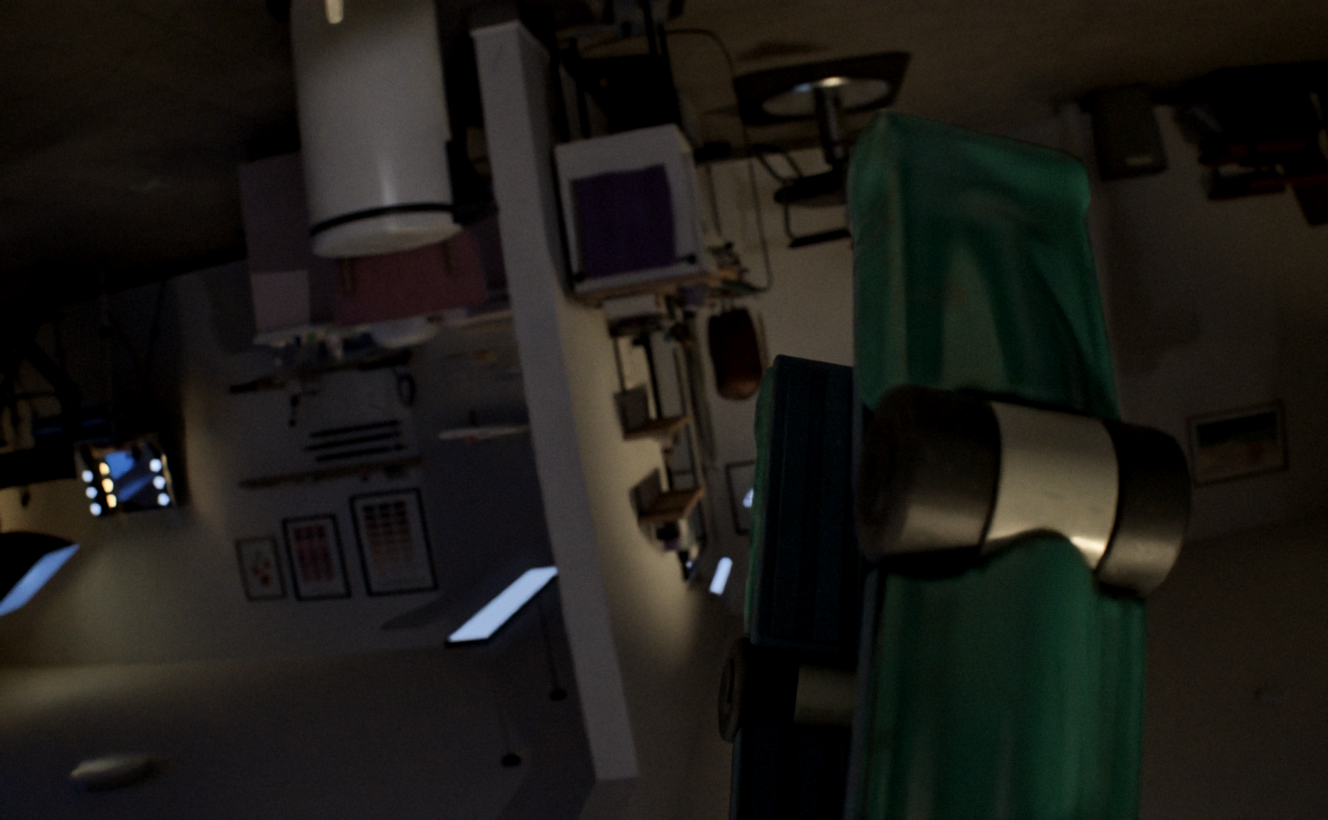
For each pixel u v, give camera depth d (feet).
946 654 0.258
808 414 0.490
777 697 0.436
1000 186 0.349
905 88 15.167
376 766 13.042
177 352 19.724
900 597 0.265
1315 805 7.660
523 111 9.108
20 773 13.211
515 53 9.086
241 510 19.750
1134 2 11.408
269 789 12.396
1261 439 17.592
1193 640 12.729
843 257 18.267
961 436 0.261
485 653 18.490
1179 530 0.263
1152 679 11.745
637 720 9.706
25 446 19.425
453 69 10.871
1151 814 8.445
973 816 0.235
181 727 15.428
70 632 20.451
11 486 15.702
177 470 19.869
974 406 0.270
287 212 11.855
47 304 17.044
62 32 7.135
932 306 0.312
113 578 20.214
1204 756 9.310
